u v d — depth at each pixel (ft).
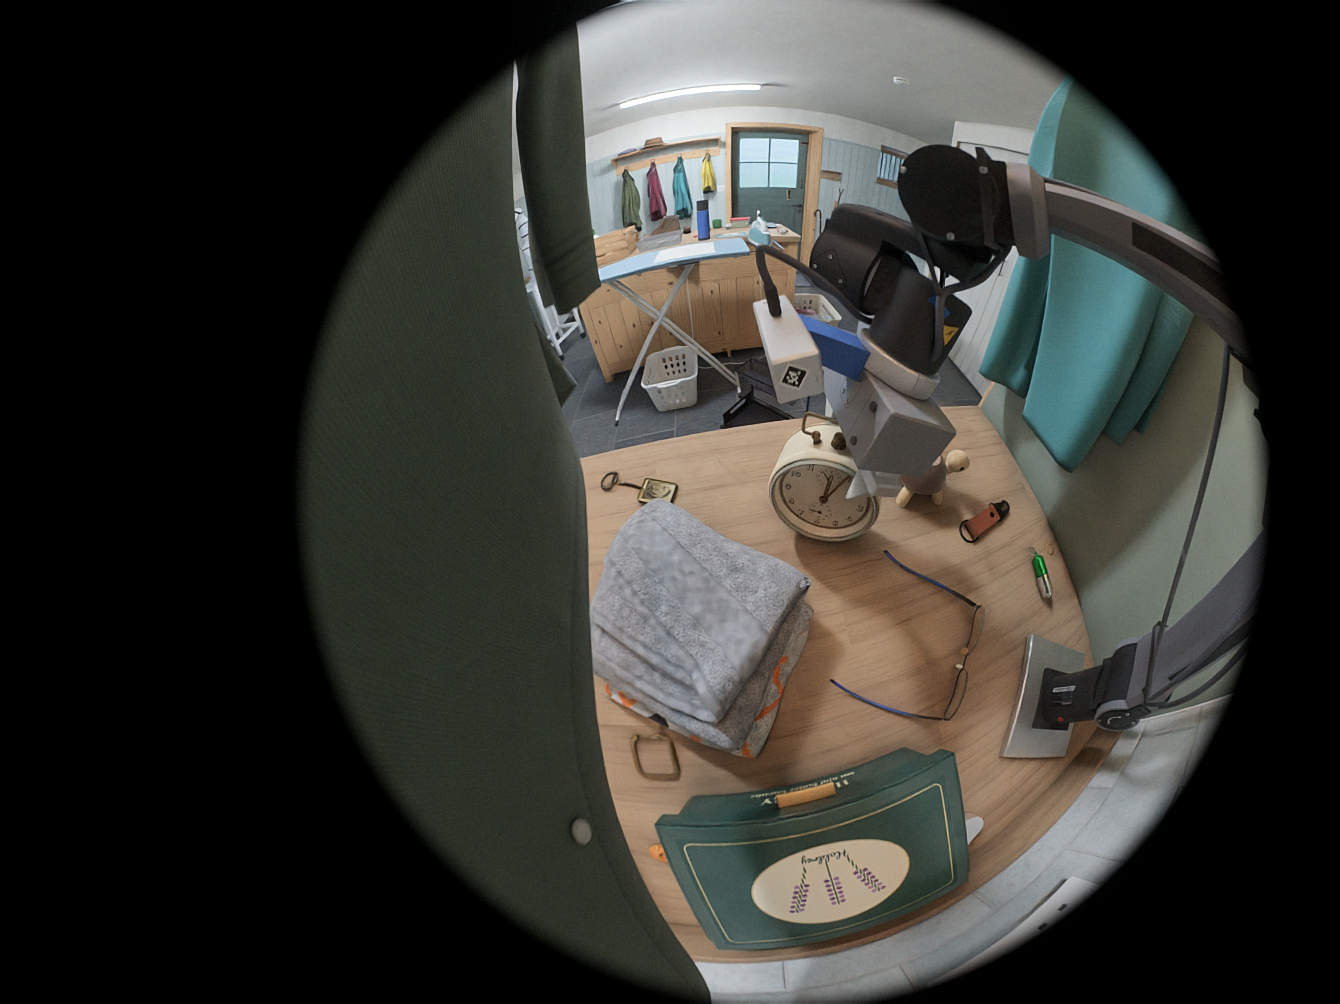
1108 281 0.319
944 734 0.675
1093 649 0.715
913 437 0.537
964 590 0.956
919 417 0.512
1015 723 0.616
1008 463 1.319
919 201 0.287
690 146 5.097
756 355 6.816
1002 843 0.278
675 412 5.678
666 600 0.729
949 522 1.113
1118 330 0.351
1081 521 0.897
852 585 0.972
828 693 0.780
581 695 0.231
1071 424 0.677
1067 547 0.994
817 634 0.882
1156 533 0.420
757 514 1.105
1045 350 0.734
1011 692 0.718
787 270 5.180
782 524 1.087
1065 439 0.717
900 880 0.232
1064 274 0.493
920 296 0.427
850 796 0.428
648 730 0.675
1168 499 0.352
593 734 0.219
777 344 0.443
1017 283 0.786
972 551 1.043
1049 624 0.843
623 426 5.455
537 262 0.257
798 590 0.769
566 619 0.250
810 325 0.504
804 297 7.319
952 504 1.161
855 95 2.614
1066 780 0.347
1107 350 0.430
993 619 0.887
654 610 0.711
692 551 0.813
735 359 6.704
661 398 5.887
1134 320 0.266
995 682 0.752
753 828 0.368
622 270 3.237
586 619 0.295
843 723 0.726
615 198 5.938
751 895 0.229
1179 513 0.286
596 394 6.039
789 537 1.060
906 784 0.421
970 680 0.771
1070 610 0.861
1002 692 0.725
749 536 1.056
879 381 0.551
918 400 0.567
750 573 0.782
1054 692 0.592
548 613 0.220
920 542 1.063
